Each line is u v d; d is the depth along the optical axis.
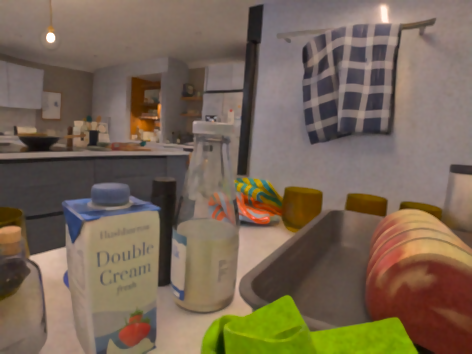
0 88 4.404
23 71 4.642
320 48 0.564
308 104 0.582
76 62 5.529
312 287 0.340
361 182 0.602
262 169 0.731
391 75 0.503
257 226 0.572
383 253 0.262
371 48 0.520
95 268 0.175
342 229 0.496
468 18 0.480
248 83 0.736
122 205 0.200
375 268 0.254
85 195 2.049
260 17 0.701
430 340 0.220
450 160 0.502
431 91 0.510
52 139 2.005
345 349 0.153
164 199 0.306
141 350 0.209
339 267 0.401
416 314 0.223
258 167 0.737
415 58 0.520
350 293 0.328
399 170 0.559
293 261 0.316
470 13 0.479
